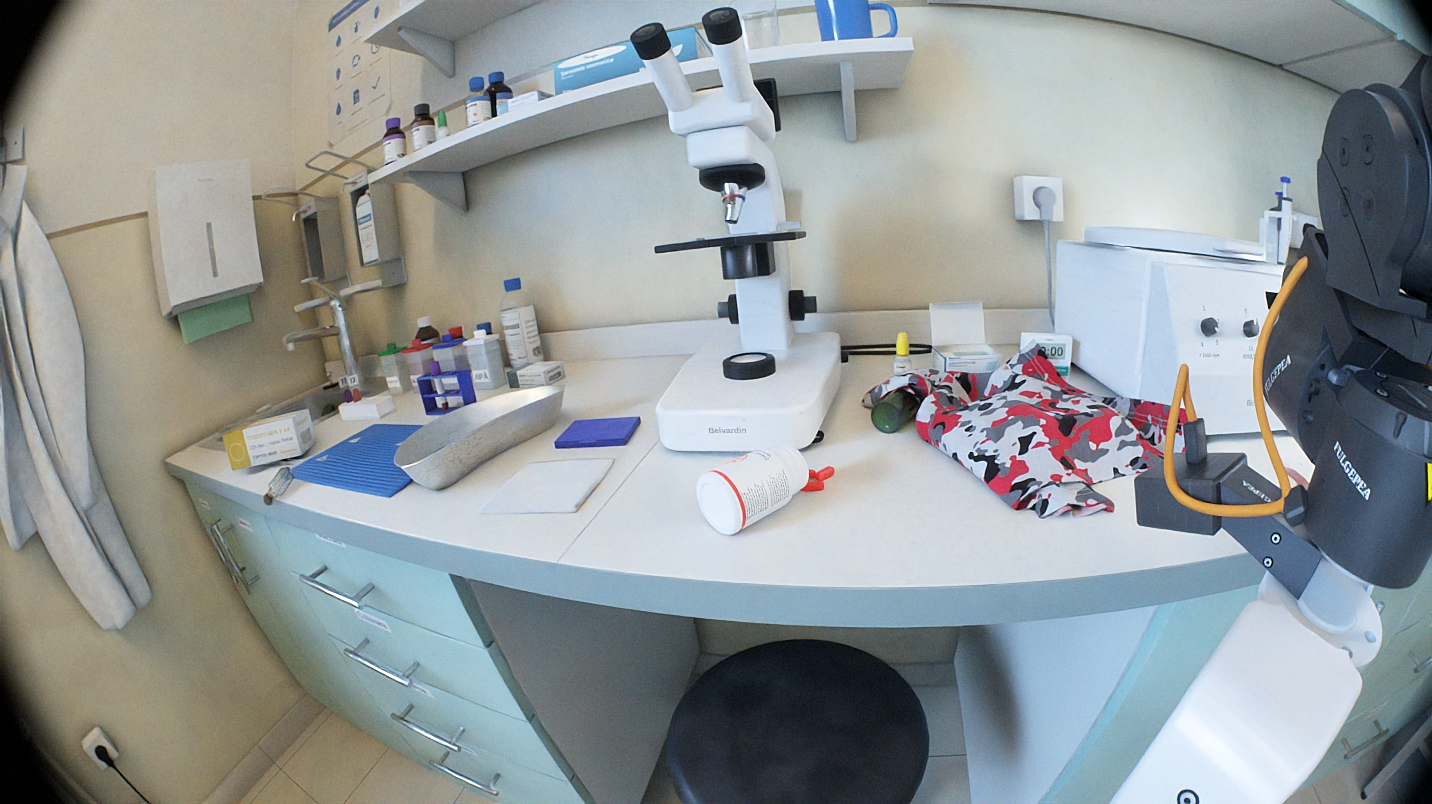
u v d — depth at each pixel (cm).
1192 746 7.3
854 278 79.7
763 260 55.6
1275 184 50.3
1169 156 57.2
